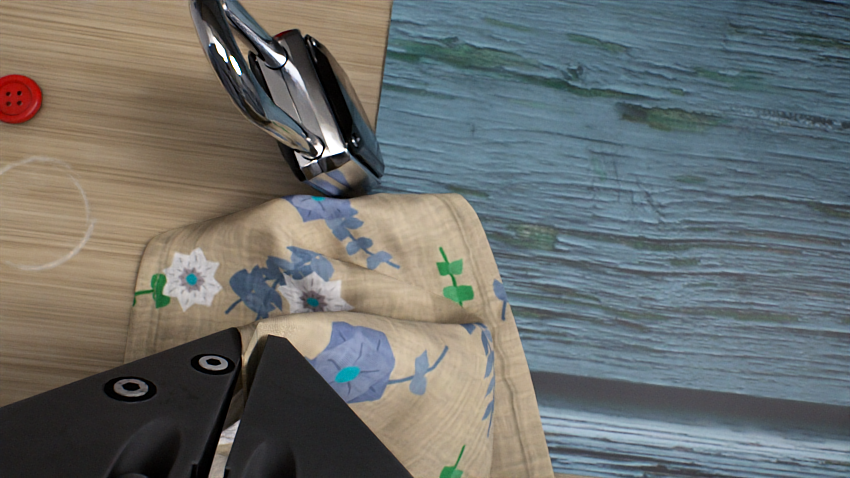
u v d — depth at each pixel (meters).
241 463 0.102
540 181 0.294
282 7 0.297
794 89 0.311
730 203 0.300
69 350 0.268
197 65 0.290
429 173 0.290
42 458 0.091
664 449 0.282
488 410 0.242
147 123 0.284
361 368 0.182
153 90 0.286
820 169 0.307
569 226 0.292
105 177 0.279
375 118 0.293
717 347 0.290
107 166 0.280
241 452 0.104
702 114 0.306
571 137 0.298
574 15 0.307
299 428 0.115
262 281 0.264
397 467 0.112
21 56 0.284
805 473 0.285
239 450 0.105
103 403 0.107
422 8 0.301
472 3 0.304
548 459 0.275
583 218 0.293
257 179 0.285
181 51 0.290
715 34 0.312
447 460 0.232
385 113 0.293
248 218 0.258
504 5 0.305
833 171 0.307
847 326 0.297
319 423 0.118
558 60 0.303
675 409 0.284
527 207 0.292
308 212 0.261
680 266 0.294
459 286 0.283
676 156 0.301
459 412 0.225
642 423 0.282
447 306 0.273
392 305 0.266
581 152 0.298
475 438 0.239
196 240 0.268
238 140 0.286
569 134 0.299
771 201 0.302
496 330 0.282
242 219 0.260
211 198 0.282
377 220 0.268
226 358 0.132
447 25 0.301
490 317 0.282
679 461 0.281
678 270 0.294
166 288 0.272
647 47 0.308
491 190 0.292
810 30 0.317
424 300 0.271
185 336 0.271
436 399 0.212
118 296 0.273
